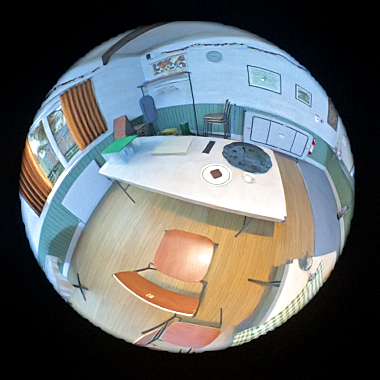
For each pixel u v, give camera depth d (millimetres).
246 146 885
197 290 745
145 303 625
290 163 1645
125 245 1153
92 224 1398
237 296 603
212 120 1746
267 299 427
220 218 1257
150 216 1409
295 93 685
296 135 1302
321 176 1193
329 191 870
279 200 500
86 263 888
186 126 2365
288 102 993
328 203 758
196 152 902
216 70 1211
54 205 743
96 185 1582
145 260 1020
